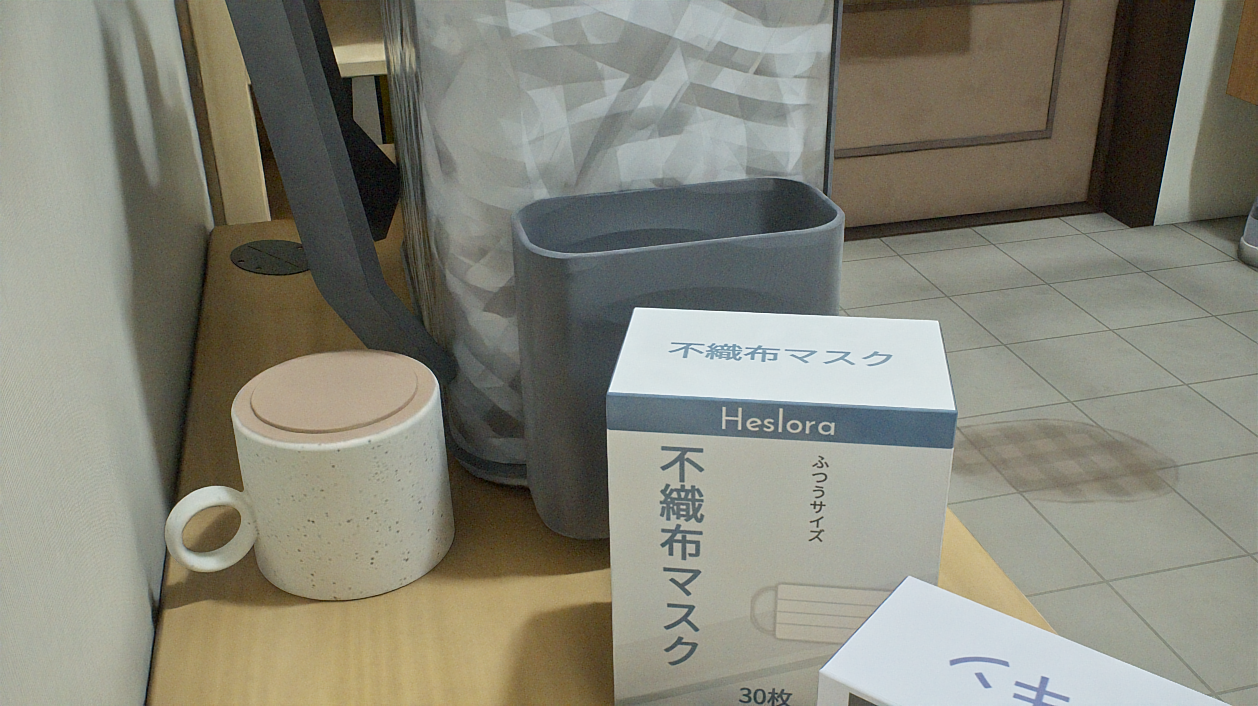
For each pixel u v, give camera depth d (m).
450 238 0.521
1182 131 1.956
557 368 0.473
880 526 0.394
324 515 0.481
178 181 0.758
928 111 1.953
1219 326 1.687
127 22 0.636
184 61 0.877
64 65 0.467
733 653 0.425
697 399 0.382
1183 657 1.096
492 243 0.512
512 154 0.495
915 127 1.960
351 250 0.531
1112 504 1.310
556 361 0.472
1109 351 1.624
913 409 0.374
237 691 0.454
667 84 0.498
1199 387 1.535
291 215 1.076
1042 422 1.463
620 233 0.520
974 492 1.333
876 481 0.386
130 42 0.637
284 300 0.762
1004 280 1.833
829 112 0.531
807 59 0.510
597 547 0.530
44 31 0.440
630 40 0.486
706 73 0.500
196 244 0.808
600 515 0.503
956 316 1.725
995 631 0.294
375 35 0.975
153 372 0.577
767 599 0.412
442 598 0.500
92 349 0.451
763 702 0.433
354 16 1.040
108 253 0.505
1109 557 1.228
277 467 0.475
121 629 0.439
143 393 0.544
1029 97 1.988
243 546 0.501
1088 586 1.187
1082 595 1.175
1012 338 1.662
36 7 0.432
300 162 0.534
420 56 0.495
